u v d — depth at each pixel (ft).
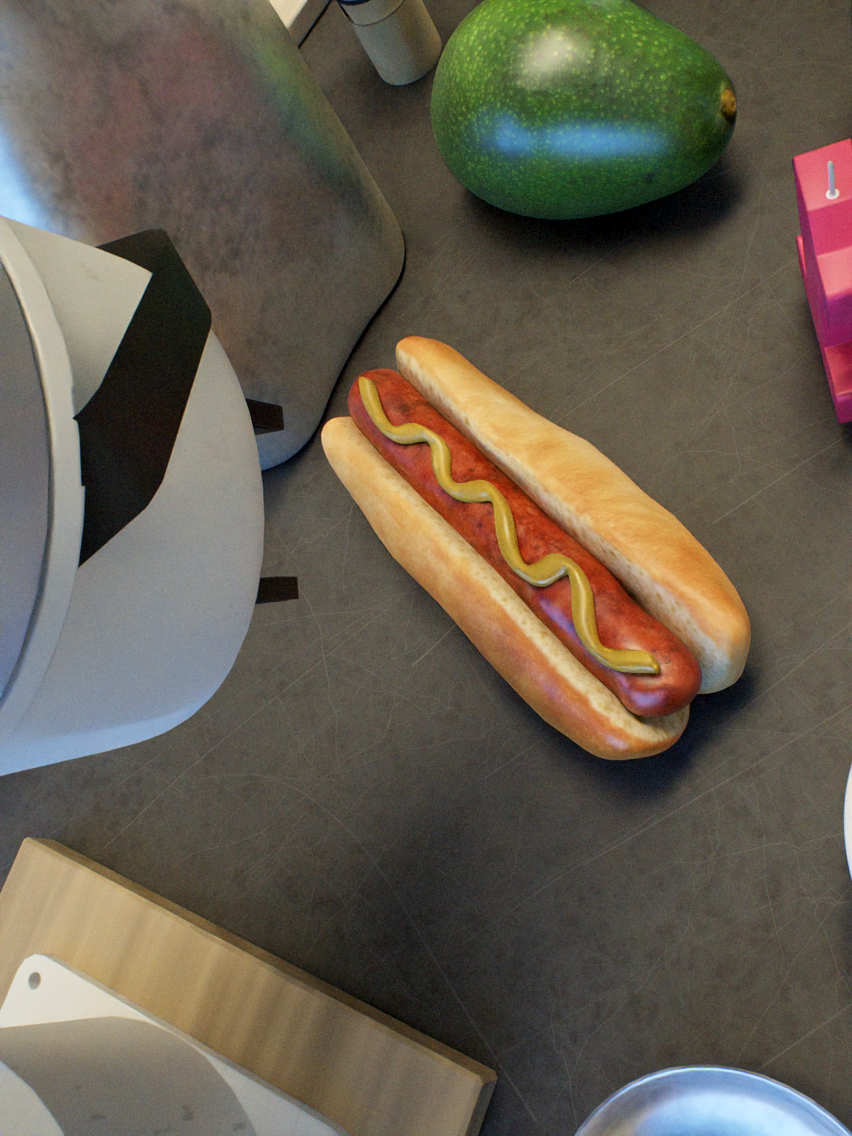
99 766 1.222
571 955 0.959
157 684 0.464
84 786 1.222
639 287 1.140
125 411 0.367
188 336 0.456
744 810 0.940
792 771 0.934
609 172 1.043
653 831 0.964
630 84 0.995
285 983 1.000
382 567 1.157
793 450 1.021
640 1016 0.921
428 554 0.983
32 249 0.421
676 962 0.923
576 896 0.973
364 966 1.030
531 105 1.016
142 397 0.386
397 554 1.040
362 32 1.290
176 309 0.453
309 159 1.060
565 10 1.005
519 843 1.008
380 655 1.126
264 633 1.190
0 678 0.339
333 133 1.091
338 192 1.114
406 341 1.055
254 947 1.062
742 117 1.154
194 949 1.047
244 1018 1.005
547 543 0.930
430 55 1.336
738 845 0.933
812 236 0.803
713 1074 0.817
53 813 1.227
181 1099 0.903
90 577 0.403
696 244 1.129
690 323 1.103
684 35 1.025
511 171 1.068
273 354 1.134
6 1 0.784
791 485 1.011
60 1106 0.791
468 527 0.977
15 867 1.160
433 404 1.056
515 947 0.980
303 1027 0.981
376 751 1.094
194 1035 1.020
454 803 1.045
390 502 1.011
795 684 0.955
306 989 0.992
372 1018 0.965
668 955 0.928
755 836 0.930
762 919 0.908
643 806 0.974
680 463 1.061
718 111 1.016
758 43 1.175
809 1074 0.860
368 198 1.169
